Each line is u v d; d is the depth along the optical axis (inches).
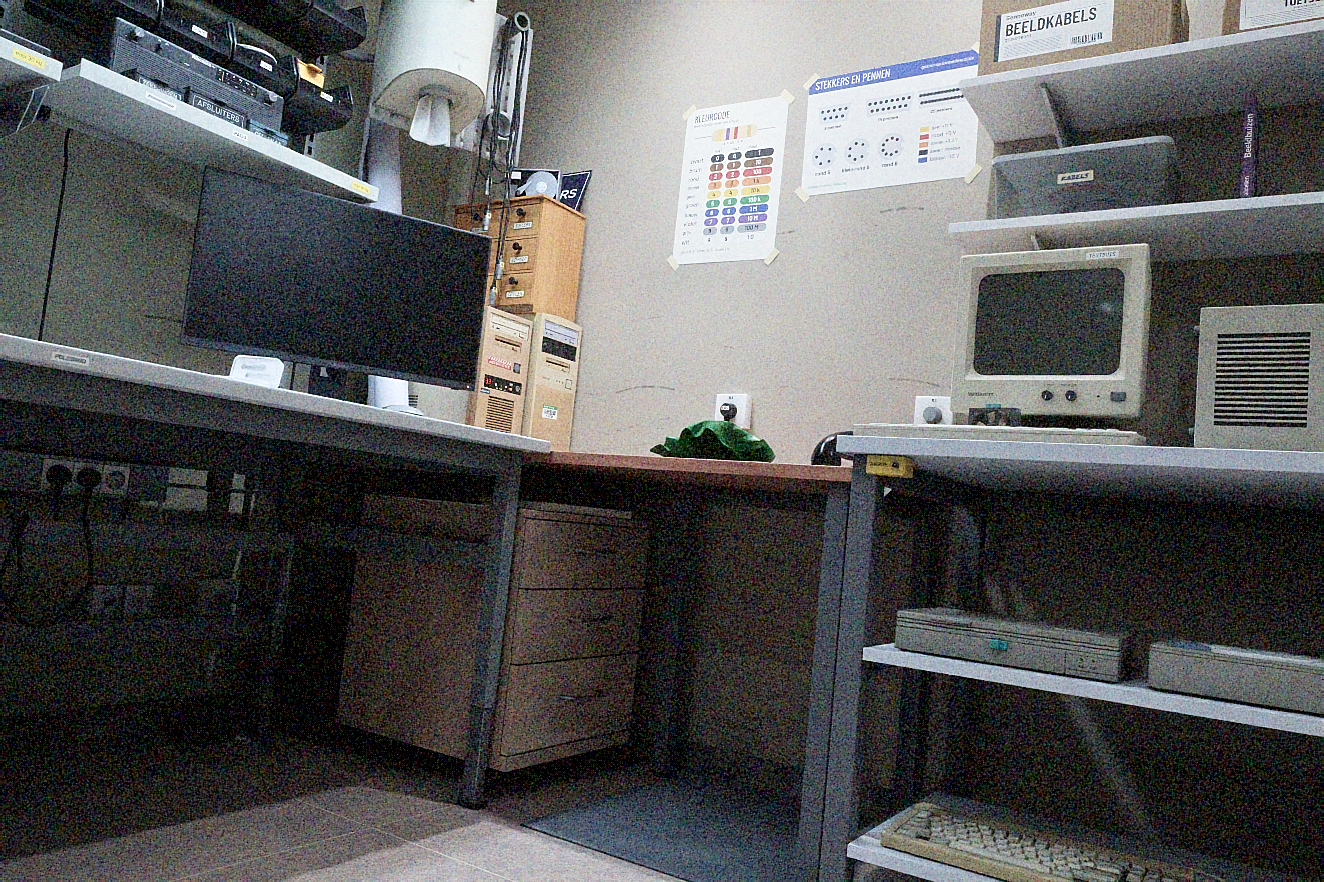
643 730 94.60
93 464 74.75
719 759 89.67
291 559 89.57
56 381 47.34
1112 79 70.43
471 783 73.46
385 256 82.96
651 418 99.05
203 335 75.40
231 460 86.16
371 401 92.33
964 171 84.52
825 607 63.42
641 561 88.80
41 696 78.98
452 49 90.41
